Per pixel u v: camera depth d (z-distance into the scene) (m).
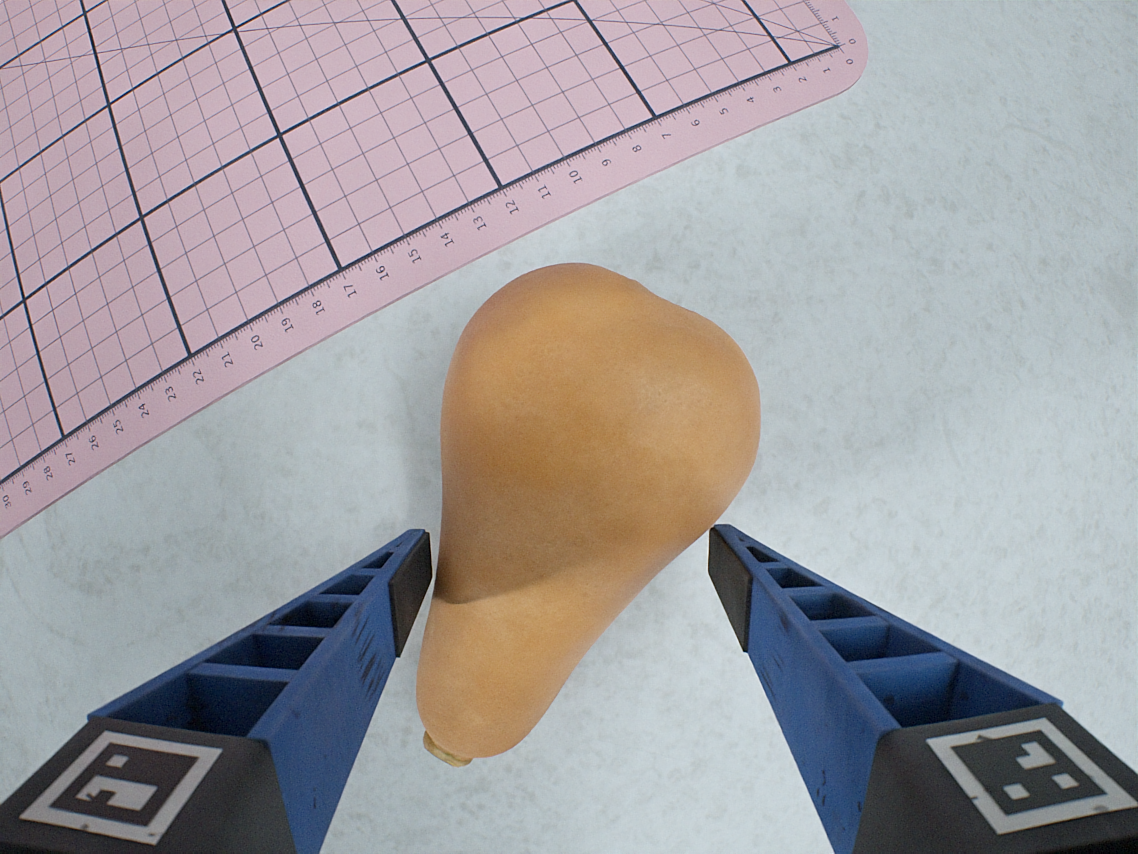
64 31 0.195
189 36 0.195
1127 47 0.207
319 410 0.184
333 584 0.121
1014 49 0.204
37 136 0.190
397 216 0.188
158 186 0.188
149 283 0.185
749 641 0.125
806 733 0.091
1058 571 0.183
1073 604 0.182
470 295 0.188
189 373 0.182
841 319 0.190
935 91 0.200
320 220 0.188
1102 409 0.190
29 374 0.181
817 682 0.088
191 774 0.061
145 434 0.180
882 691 0.083
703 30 0.198
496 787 0.174
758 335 0.189
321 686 0.087
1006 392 0.189
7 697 0.171
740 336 0.189
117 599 0.176
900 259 0.193
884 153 0.197
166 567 0.178
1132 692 0.179
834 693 0.082
